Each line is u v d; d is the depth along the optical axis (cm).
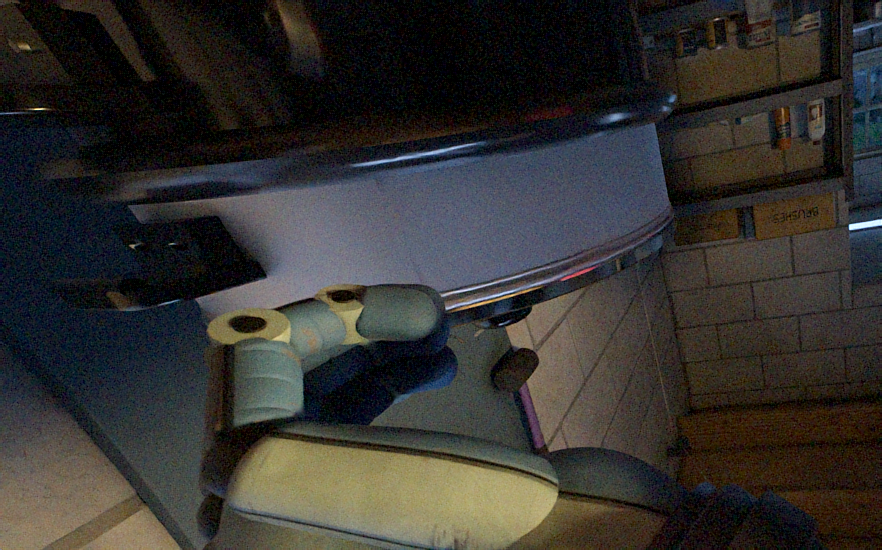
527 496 9.8
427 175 21.6
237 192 20.4
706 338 300.2
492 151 21.1
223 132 19.9
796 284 279.6
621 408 190.8
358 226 21.7
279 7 18.9
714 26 209.9
